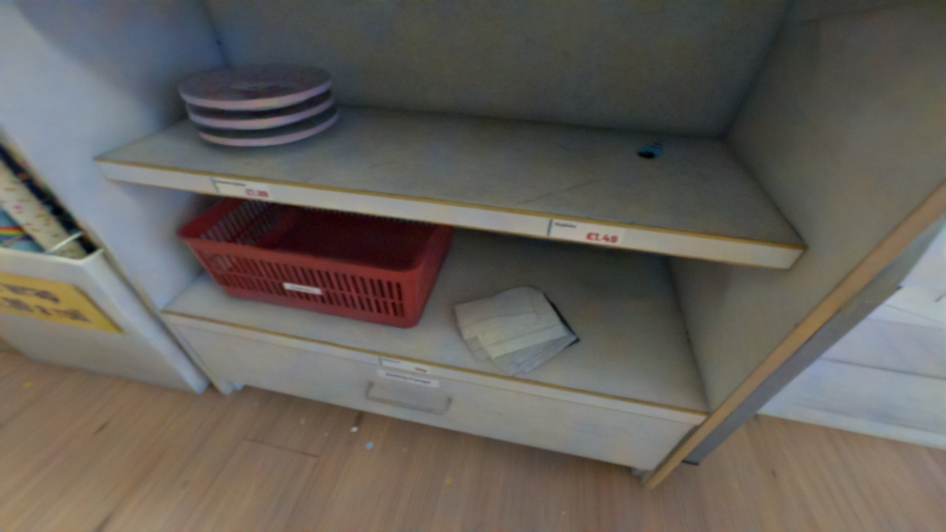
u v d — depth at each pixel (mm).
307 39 734
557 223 494
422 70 729
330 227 962
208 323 732
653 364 666
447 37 682
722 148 661
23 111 514
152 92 666
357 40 717
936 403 756
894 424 720
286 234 935
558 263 874
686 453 686
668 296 797
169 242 742
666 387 632
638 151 639
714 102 663
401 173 567
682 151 648
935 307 957
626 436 698
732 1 572
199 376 956
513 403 701
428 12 662
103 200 618
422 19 671
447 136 678
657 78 657
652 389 629
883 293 396
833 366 815
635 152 641
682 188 548
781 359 484
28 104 518
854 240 390
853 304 407
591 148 650
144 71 649
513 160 607
